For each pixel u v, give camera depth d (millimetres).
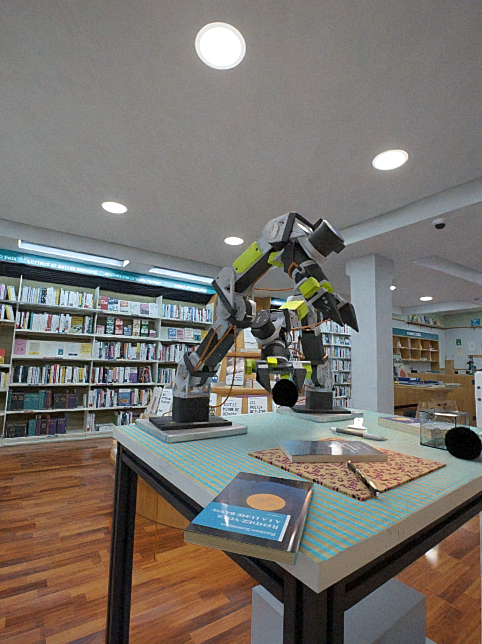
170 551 1781
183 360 813
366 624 719
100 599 1388
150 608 1352
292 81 1579
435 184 2434
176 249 4133
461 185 2419
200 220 3244
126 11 1262
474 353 9907
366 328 3481
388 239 3096
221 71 1536
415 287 5677
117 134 2005
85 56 1466
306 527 342
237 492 401
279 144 2058
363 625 716
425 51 1384
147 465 632
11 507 2192
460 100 1638
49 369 3963
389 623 722
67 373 4077
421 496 430
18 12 1262
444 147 2010
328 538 321
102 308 4420
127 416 4447
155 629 1242
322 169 2311
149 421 811
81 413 4321
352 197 2686
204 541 300
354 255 3593
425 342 9567
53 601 1357
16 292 4016
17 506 2212
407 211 2767
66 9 1253
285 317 833
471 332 10035
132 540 762
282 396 685
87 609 1326
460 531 2070
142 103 1749
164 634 1220
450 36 1309
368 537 326
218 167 2332
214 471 509
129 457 734
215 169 2358
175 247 4059
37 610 1300
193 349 5116
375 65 1468
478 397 1114
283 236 636
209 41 1382
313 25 1299
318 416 977
